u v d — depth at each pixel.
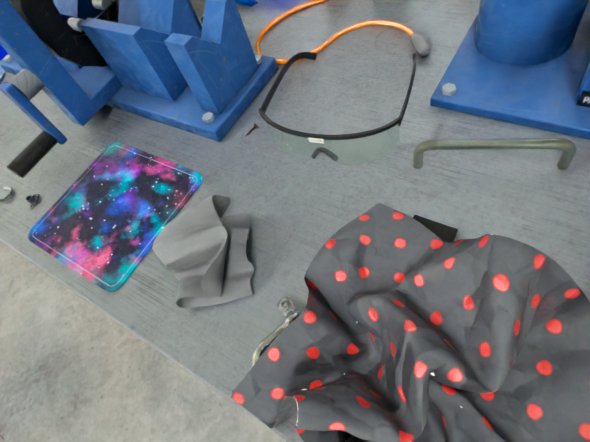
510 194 0.373
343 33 0.556
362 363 0.322
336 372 0.324
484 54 0.456
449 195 0.388
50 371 1.406
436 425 0.257
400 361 0.261
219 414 1.199
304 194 0.428
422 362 0.239
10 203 0.532
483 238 0.271
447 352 0.247
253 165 0.468
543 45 0.413
